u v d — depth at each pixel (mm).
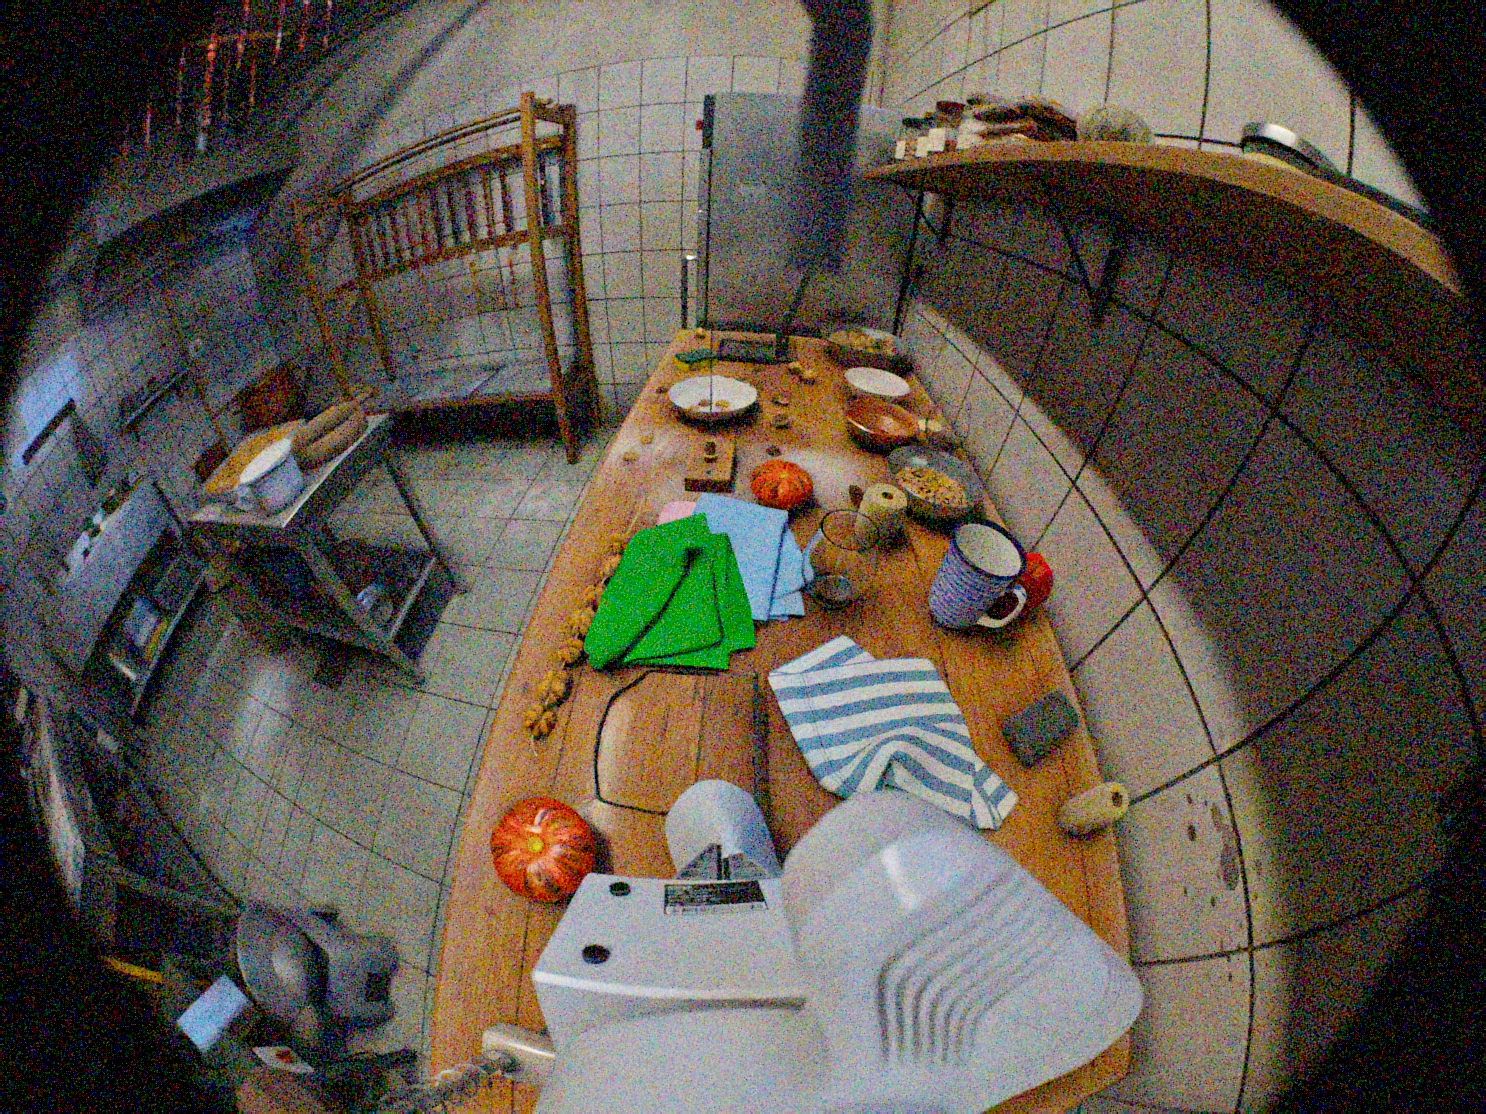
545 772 350
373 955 505
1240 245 120
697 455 663
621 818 330
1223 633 234
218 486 666
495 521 1790
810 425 808
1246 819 152
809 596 519
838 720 405
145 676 598
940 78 610
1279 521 174
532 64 895
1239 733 192
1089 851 294
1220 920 125
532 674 420
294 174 847
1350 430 86
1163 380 304
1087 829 285
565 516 1834
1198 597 271
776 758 381
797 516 619
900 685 435
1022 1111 102
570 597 495
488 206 1429
